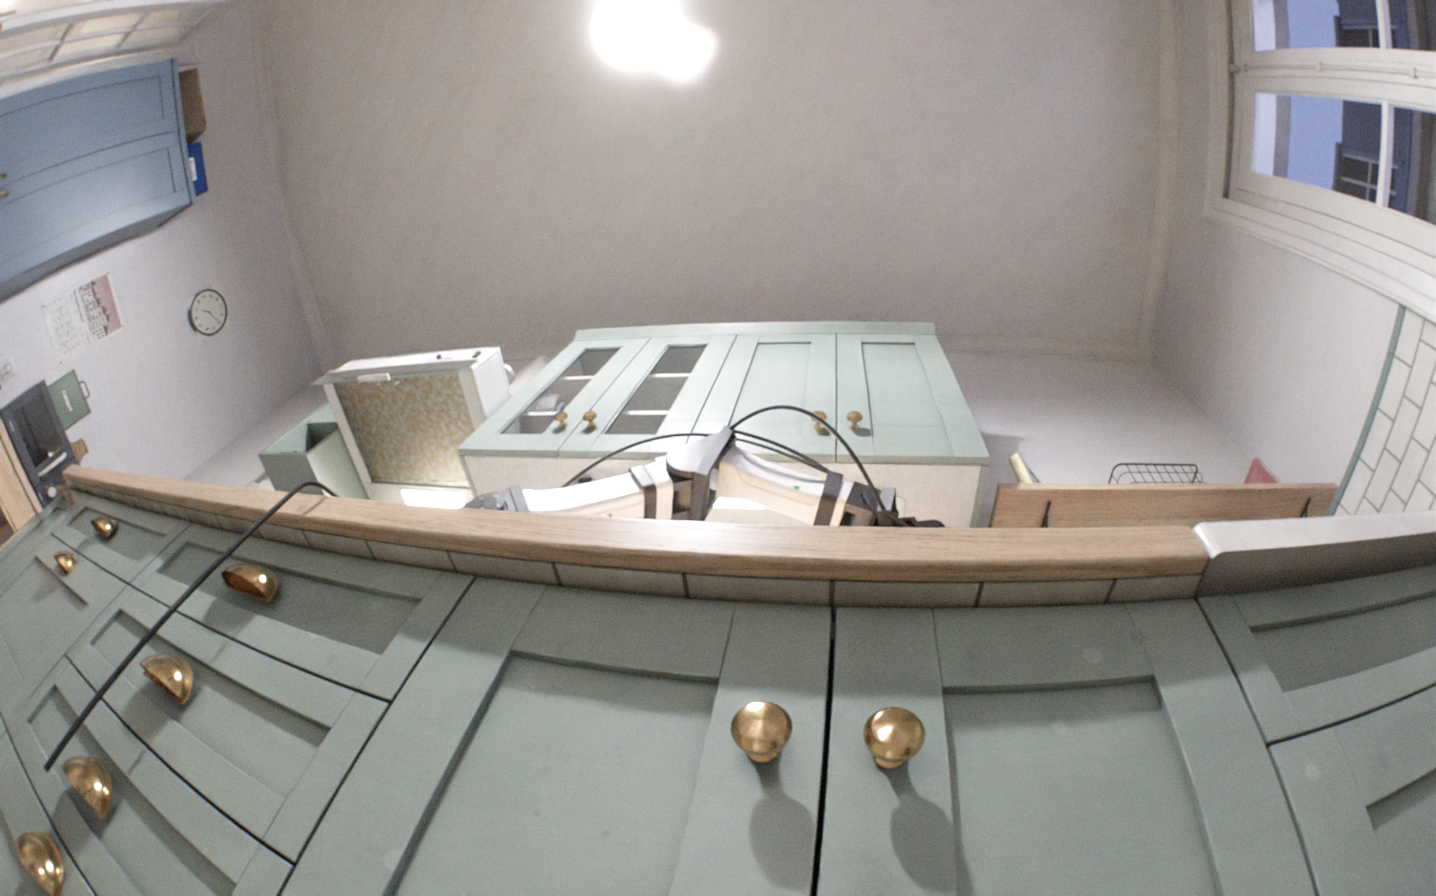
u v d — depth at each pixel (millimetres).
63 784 184
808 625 378
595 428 1219
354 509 474
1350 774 171
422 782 275
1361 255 798
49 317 1098
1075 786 249
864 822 250
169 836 197
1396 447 738
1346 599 286
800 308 2405
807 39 1805
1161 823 212
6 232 656
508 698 344
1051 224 2006
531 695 346
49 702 250
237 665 342
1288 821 171
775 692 332
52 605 379
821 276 2315
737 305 2444
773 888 224
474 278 2557
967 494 1043
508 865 240
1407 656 218
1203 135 1445
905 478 1047
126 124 1076
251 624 386
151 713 278
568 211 2322
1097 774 252
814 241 2241
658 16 1441
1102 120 1725
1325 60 706
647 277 2438
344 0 1796
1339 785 170
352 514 466
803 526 411
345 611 417
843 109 1935
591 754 306
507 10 1843
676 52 1858
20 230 720
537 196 2301
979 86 1780
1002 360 2225
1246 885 153
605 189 2249
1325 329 1003
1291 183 1055
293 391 2713
